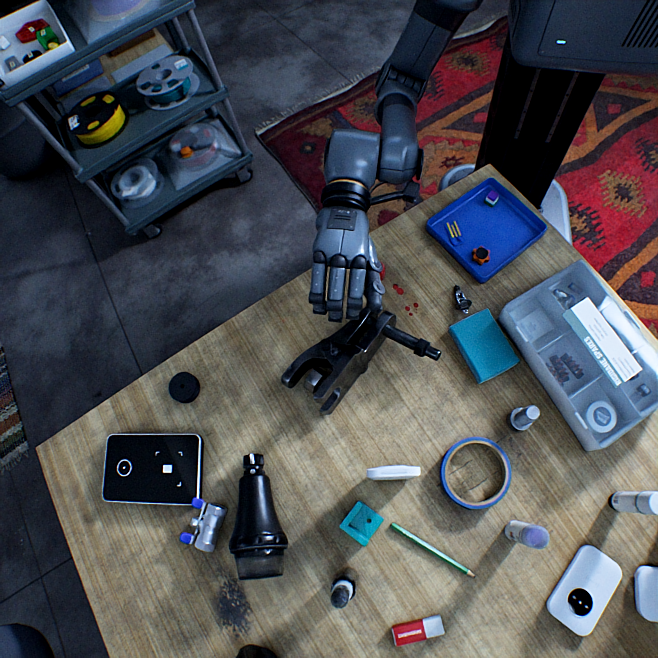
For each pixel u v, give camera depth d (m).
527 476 0.518
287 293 0.648
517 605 0.465
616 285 1.361
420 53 0.666
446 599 0.478
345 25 2.029
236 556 0.469
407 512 0.521
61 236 1.727
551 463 0.520
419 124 1.704
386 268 0.644
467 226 0.652
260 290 1.509
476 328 0.577
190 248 1.610
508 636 0.454
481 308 0.606
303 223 1.590
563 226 1.183
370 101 1.783
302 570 0.509
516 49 0.598
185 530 0.541
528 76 0.806
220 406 0.597
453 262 0.636
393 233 0.665
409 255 0.648
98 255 1.659
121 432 0.599
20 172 1.850
